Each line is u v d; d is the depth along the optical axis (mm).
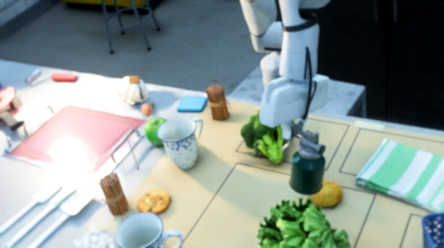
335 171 1340
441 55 2351
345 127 1467
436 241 1125
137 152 1543
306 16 1098
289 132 1130
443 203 1182
